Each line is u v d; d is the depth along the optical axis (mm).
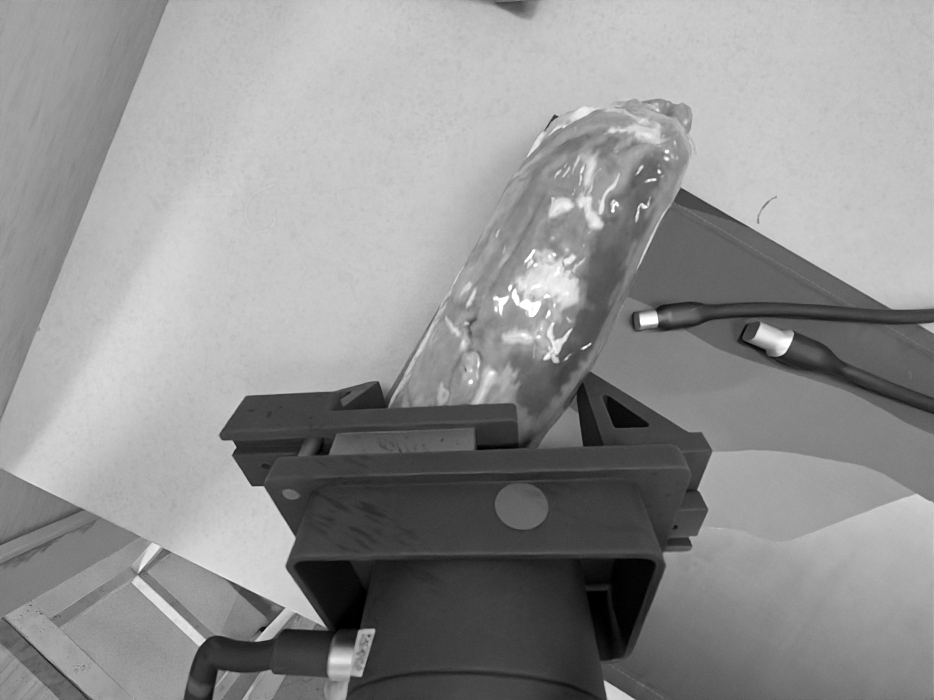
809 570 198
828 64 194
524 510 93
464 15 202
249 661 104
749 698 201
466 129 203
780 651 200
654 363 199
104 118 225
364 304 208
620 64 199
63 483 219
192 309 213
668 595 202
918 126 192
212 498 215
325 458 107
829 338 195
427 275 206
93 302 216
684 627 202
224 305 212
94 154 228
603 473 97
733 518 199
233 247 211
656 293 198
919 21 191
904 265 194
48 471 219
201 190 211
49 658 376
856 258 195
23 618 384
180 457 215
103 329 216
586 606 95
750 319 196
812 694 199
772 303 189
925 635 196
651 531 89
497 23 201
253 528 214
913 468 194
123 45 219
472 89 203
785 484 197
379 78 205
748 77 196
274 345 211
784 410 196
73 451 218
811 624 199
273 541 214
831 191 195
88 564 347
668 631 202
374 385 168
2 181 195
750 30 195
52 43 191
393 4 203
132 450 217
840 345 194
